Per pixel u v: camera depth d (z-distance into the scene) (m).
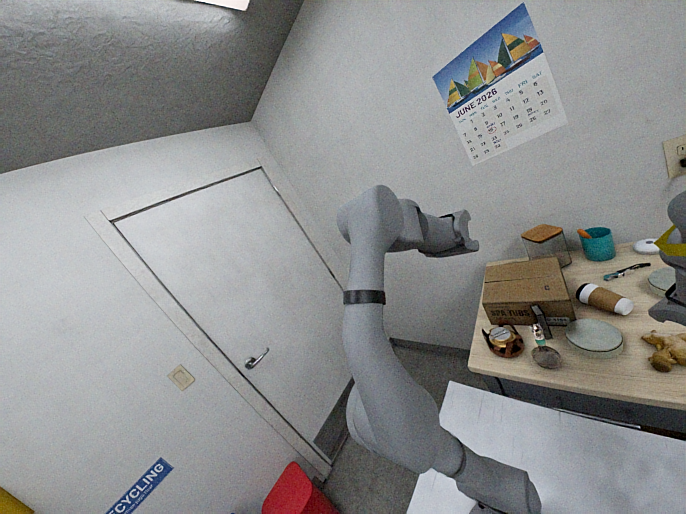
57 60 0.547
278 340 1.292
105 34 0.569
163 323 0.957
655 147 0.514
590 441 0.338
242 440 1.045
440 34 0.675
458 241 0.347
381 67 0.837
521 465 0.367
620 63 0.480
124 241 0.919
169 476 0.836
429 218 0.314
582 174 0.645
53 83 0.590
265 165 1.489
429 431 0.164
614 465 0.297
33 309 0.706
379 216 0.218
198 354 1.017
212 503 0.900
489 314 0.681
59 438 0.670
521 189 0.774
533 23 0.539
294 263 1.486
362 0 0.745
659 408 0.358
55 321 0.738
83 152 0.886
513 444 0.401
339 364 1.537
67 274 0.788
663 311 0.287
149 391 0.869
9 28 0.423
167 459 0.847
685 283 0.234
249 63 1.017
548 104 0.610
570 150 0.634
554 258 0.653
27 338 0.680
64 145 0.797
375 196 0.222
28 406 0.642
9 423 0.603
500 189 0.817
